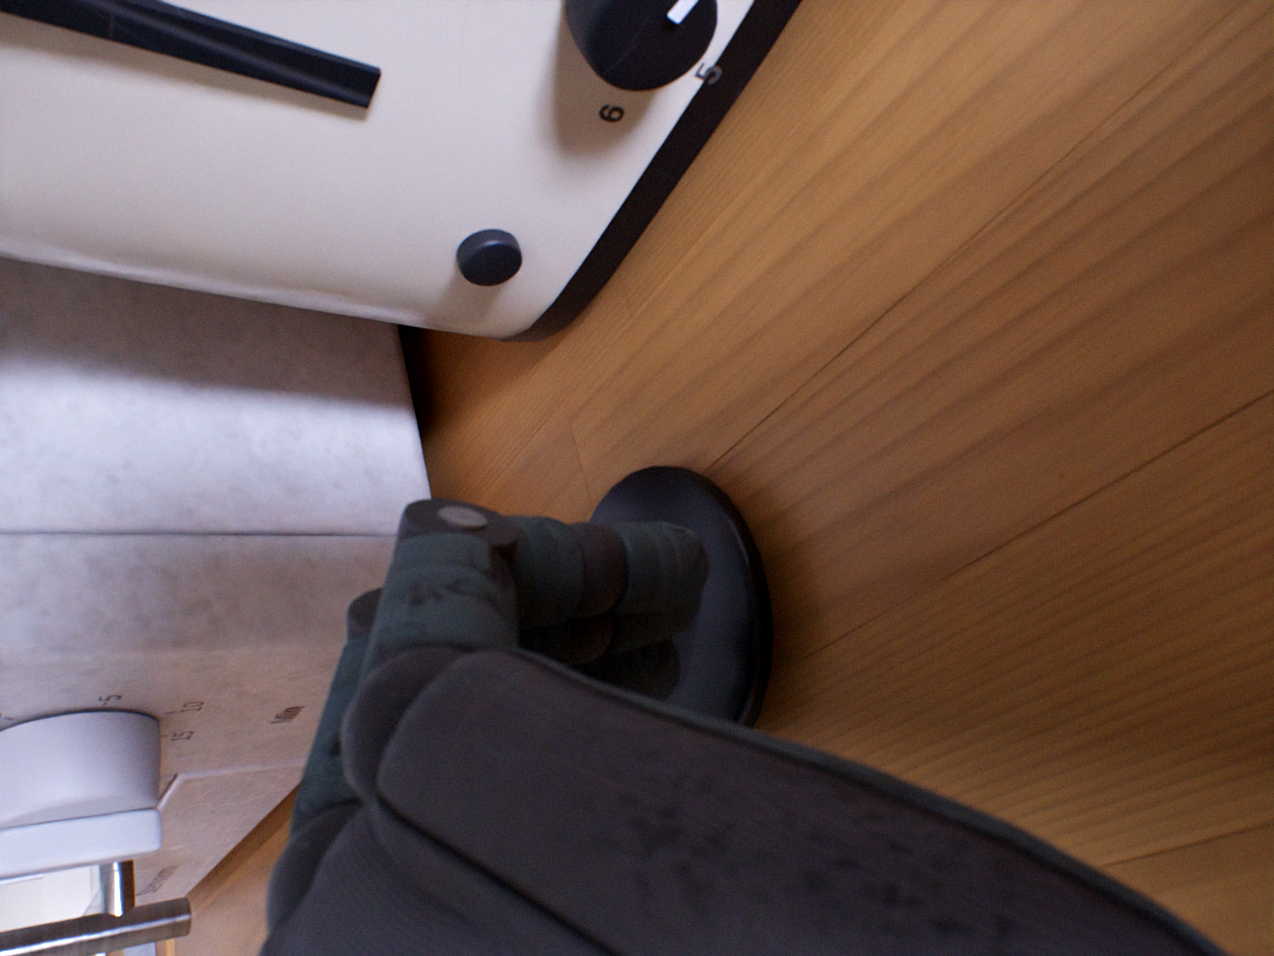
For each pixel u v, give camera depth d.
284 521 0.253
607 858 0.067
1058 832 0.137
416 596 0.094
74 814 0.240
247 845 0.475
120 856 0.244
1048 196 0.142
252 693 0.262
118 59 0.148
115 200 0.169
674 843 0.066
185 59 0.148
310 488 0.261
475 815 0.071
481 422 0.287
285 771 0.342
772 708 0.184
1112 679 0.131
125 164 0.163
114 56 0.147
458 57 0.163
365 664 0.089
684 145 0.193
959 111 0.155
